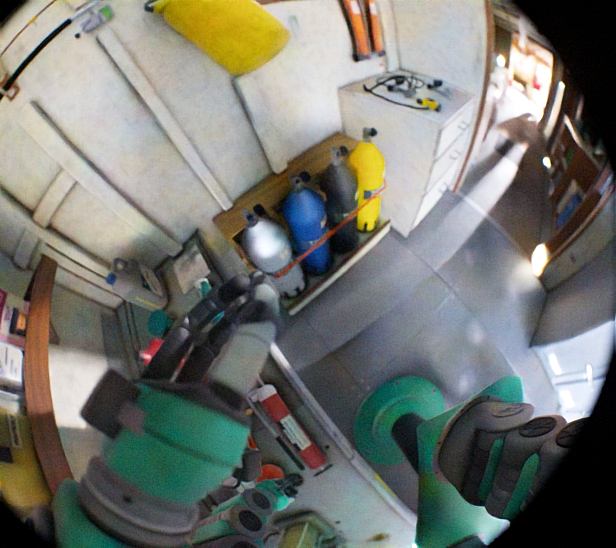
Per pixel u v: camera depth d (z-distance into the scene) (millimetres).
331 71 691
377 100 654
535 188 750
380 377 903
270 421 503
